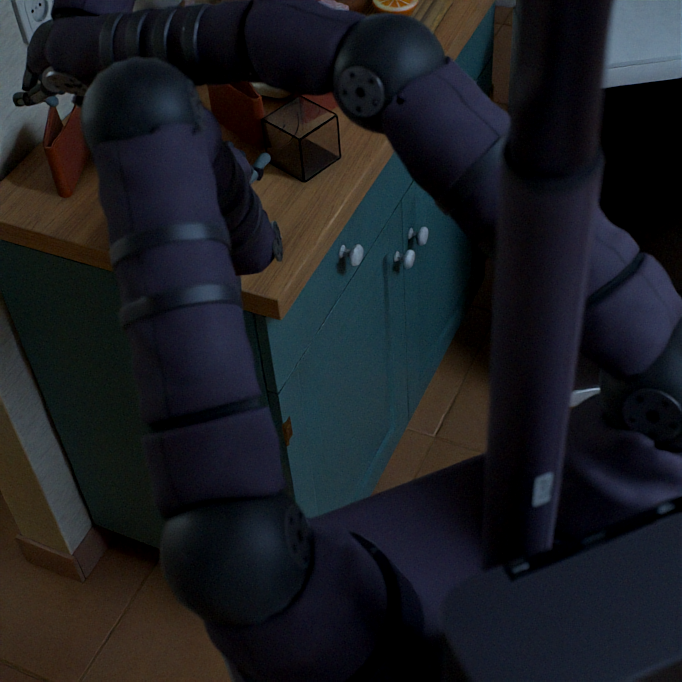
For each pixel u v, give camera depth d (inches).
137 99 33.95
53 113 63.84
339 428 74.52
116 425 73.28
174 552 32.49
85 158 65.44
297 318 62.22
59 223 61.88
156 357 32.87
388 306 77.47
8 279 66.32
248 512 32.33
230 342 33.28
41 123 67.68
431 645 38.73
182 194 33.73
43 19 64.65
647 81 71.55
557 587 25.77
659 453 36.15
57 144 61.60
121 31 40.80
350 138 65.31
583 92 20.59
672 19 73.16
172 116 34.33
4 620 85.35
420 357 89.35
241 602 32.18
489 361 99.86
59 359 70.41
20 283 66.05
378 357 78.28
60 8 43.24
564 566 26.14
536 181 22.01
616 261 35.13
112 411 72.18
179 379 32.61
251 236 45.85
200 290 33.11
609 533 27.39
